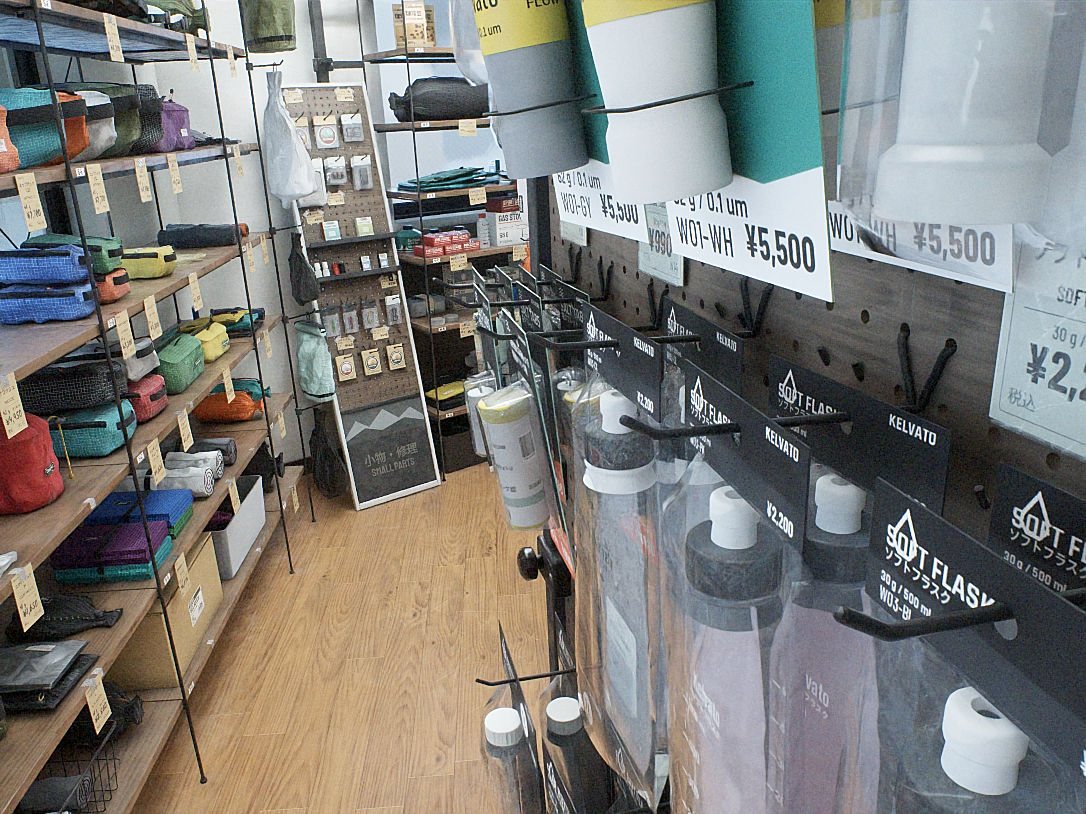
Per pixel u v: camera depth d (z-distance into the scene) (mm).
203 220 2971
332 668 2212
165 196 2798
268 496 2723
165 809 1771
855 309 352
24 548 1282
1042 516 229
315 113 2939
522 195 2342
